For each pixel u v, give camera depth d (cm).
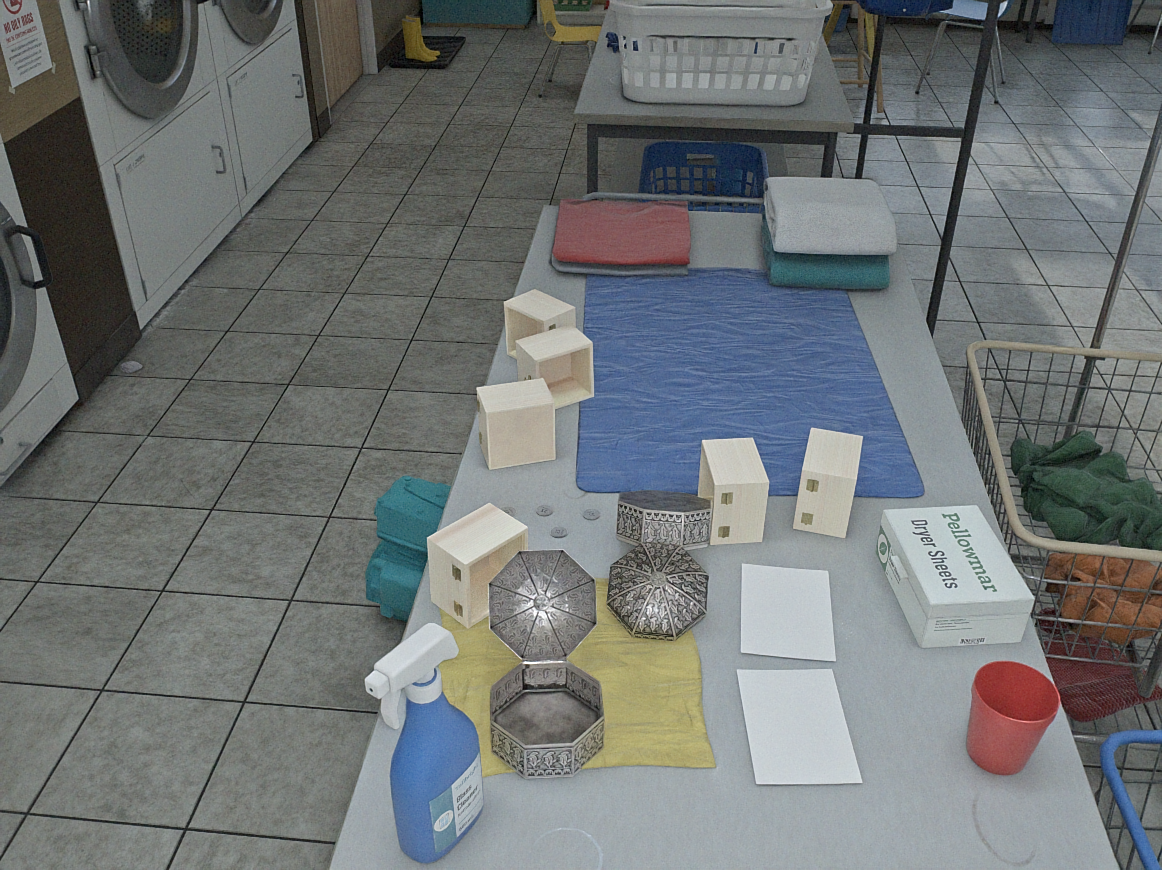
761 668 125.3
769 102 300.1
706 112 296.8
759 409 170.6
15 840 204.4
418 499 236.1
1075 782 111.8
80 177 326.1
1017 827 107.3
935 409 171.4
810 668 125.2
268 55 466.1
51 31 306.3
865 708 120.2
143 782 215.8
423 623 131.4
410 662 90.7
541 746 109.7
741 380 178.0
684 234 217.6
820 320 195.4
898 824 107.6
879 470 157.0
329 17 567.3
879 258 203.3
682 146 380.0
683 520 134.2
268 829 206.8
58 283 317.7
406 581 241.5
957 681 123.5
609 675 124.3
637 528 135.7
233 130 435.3
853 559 141.3
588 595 122.8
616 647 128.0
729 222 233.4
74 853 202.2
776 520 148.0
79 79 321.5
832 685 122.7
